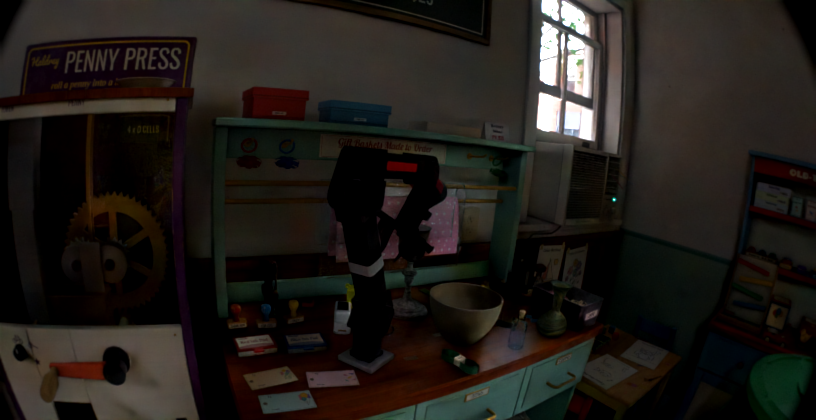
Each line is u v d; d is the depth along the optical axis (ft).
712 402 3.933
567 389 3.794
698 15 5.012
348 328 3.190
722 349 3.938
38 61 1.829
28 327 1.473
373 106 3.293
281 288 3.573
